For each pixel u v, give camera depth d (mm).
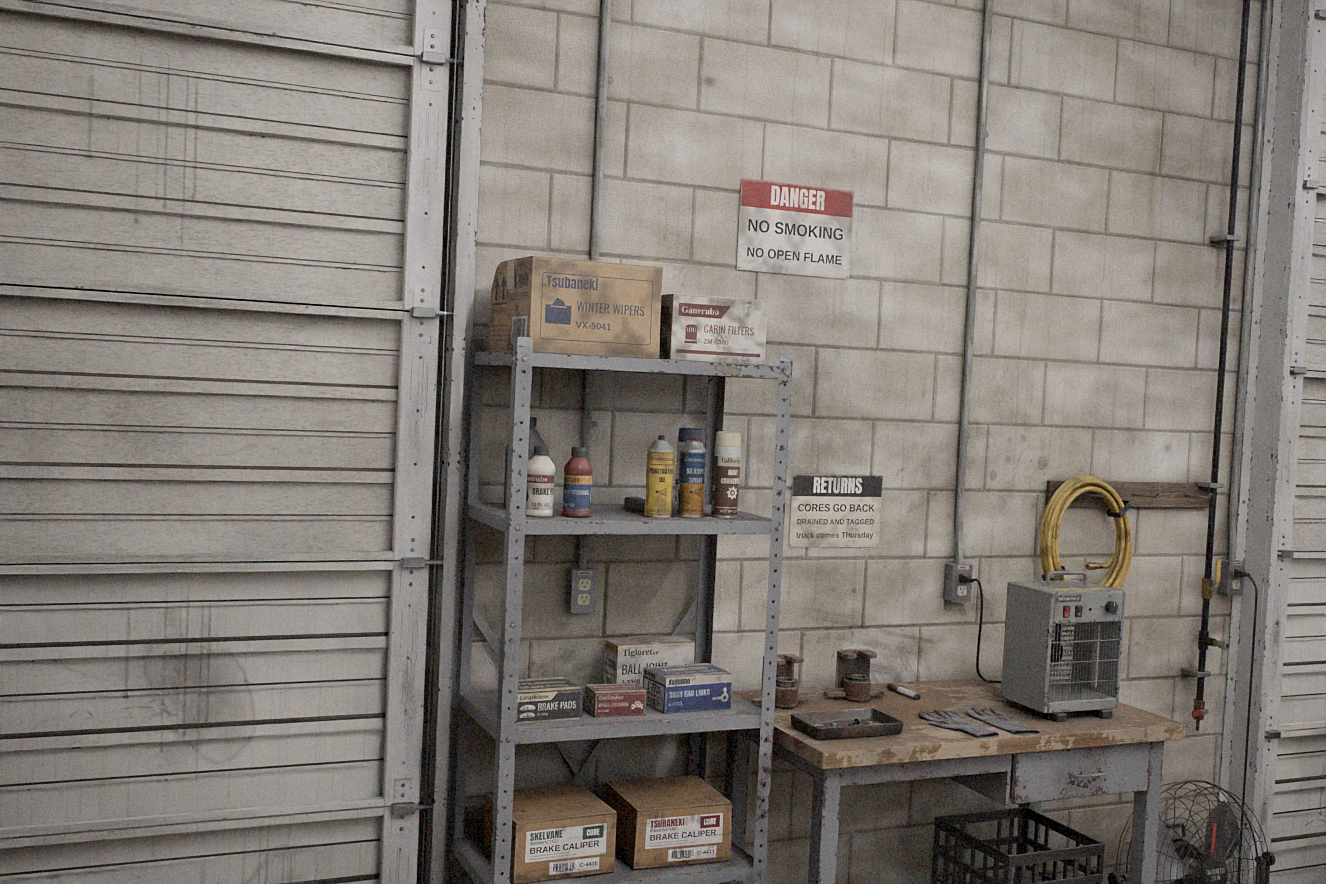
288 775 3214
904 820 3959
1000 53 3928
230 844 3169
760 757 3248
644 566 3569
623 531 3070
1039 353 4051
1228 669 4438
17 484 2939
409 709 3272
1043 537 4007
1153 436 4252
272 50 3097
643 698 3183
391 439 3264
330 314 3142
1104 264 4130
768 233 3653
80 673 3014
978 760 3321
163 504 3063
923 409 3896
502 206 3353
